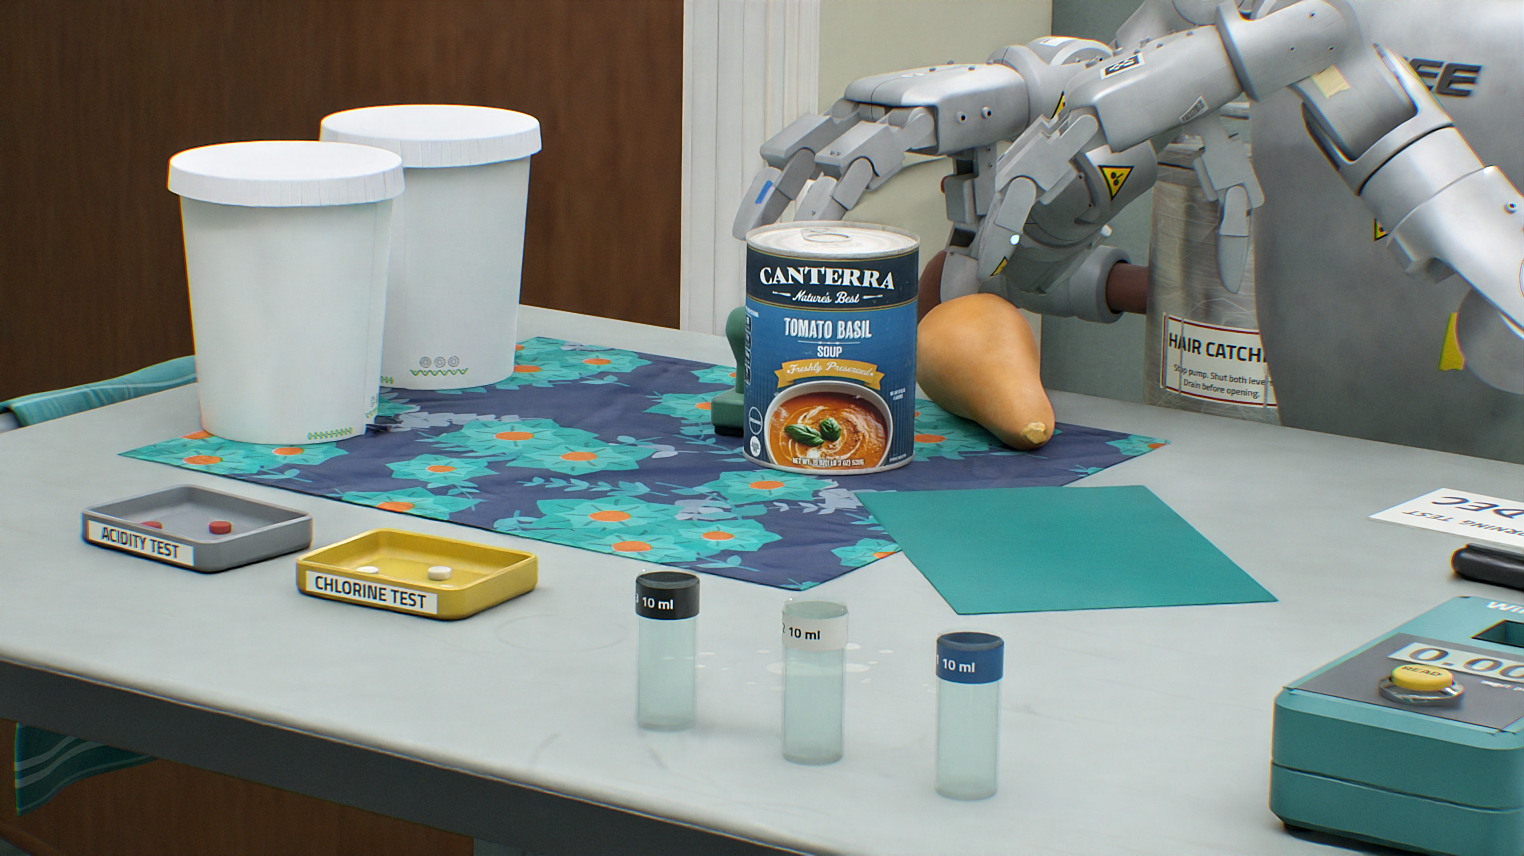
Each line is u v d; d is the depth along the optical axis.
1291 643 1.710
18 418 2.114
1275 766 1.464
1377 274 2.139
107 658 1.660
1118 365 4.503
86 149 3.090
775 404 1.978
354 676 1.641
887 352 1.972
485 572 1.782
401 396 2.132
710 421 2.088
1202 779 1.529
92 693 1.650
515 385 2.162
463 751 1.549
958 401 2.060
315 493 1.927
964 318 2.065
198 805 3.096
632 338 2.288
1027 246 2.240
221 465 1.977
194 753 1.624
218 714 1.612
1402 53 2.105
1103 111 1.968
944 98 2.078
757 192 2.110
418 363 2.139
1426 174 1.959
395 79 2.769
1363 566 1.833
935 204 4.178
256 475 1.959
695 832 1.484
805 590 1.778
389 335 2.139
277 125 2.866
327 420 2.022
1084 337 4.521
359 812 2.920
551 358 2.229
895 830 1.466
